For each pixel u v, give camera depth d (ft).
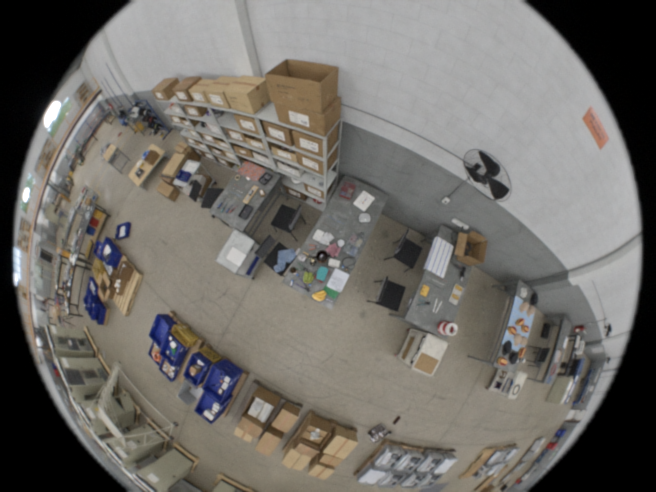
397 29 3.295
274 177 10.842
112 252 10.706
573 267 5.588
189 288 11.908
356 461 8.853
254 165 11.067
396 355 10.744
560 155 3.121
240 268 10.798
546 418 7.121
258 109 7.087
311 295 9.227
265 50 5.499
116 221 13.274
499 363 7.888
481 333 11.146
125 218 13.330
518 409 8.849
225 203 10.439
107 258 10.720
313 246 9.826
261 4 3.280
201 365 9.147
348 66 5.240
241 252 9.978
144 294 11.658
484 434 8.634
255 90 6.247
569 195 3.744
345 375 10.691
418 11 2.410
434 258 9.690
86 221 10.362
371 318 11.592
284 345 11.145
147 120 13.668
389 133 7.245
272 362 10.852
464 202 8.210
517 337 8.125
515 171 5.127
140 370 9.984
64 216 11.555
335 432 8.682
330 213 10.275
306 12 3.543
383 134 7.450
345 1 2.857
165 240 12.779
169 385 9.946
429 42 3.241
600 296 3.908
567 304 7.767
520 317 8.711
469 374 10.403
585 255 4.376
